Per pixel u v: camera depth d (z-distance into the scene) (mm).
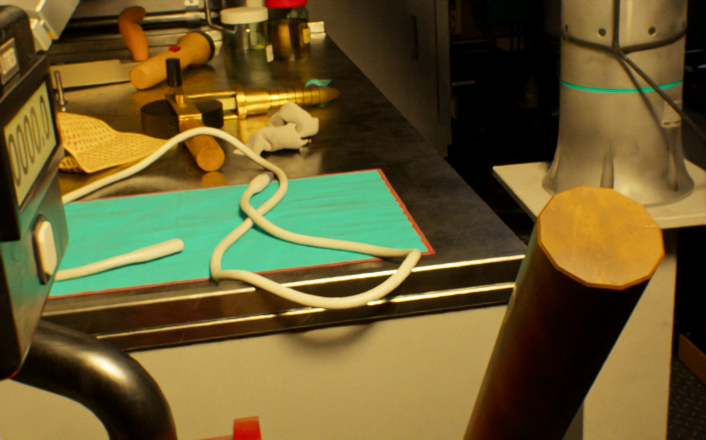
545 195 999
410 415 624
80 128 989
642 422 1063
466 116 4393
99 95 1277
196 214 770
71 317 559
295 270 645
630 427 1064
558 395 225
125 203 809
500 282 598
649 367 1040
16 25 271
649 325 1022
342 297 584
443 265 589
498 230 695
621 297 189
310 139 966
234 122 1077
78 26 1663
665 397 1056
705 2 4417
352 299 558
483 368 622
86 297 623
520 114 4425
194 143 907
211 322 576
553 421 237
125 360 363
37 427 583
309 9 2808
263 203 786
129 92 1285
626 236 193
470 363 619
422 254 657
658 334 1027
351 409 616
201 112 1008
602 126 940
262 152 945
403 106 2954
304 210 762
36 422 582
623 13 896
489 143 3148
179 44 1404
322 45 1570
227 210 775
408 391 618
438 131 2996
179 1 1714
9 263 230
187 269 657
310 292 579
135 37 1348
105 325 564
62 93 1221
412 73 2924
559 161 1004
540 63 4772
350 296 584
